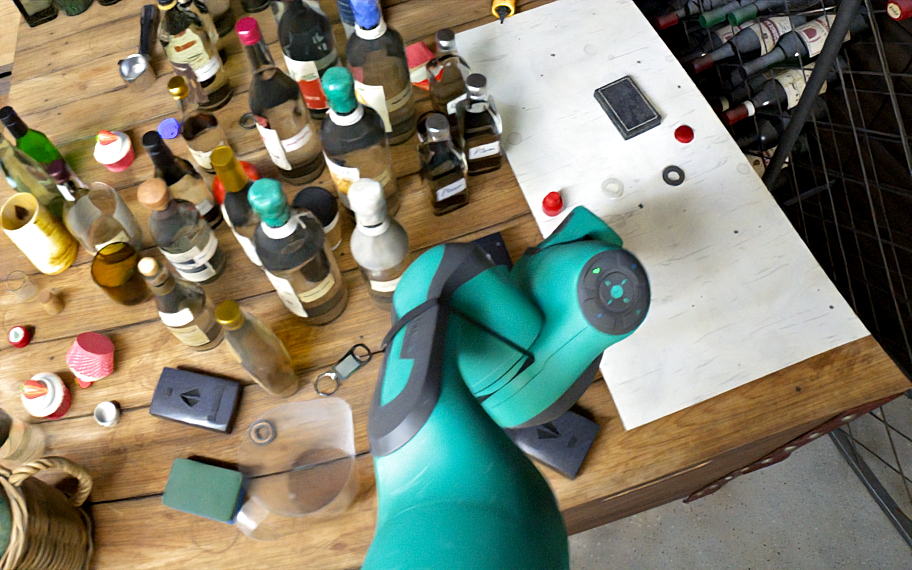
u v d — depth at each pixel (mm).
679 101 978
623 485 647
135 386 909
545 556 279
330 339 892
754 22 1372
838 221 1289
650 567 1122
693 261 801
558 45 1128
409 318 489
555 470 673
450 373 413
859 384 635
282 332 918
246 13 1411
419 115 1119
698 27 1579
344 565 673
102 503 791
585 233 637
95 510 786
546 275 547
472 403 387
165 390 864
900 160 1076
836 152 1258
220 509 730
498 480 322
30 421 900
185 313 850
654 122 951
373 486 733
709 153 900
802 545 1075
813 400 639
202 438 832
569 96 1051
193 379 868
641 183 907
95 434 867
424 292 521
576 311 484
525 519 297
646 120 956
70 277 1071
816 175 1343
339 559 679
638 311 477
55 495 725
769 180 1169
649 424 685
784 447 780
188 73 1176
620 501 780
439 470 339
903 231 1102
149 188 893
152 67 1345
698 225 833
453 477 330
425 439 364
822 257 1367
